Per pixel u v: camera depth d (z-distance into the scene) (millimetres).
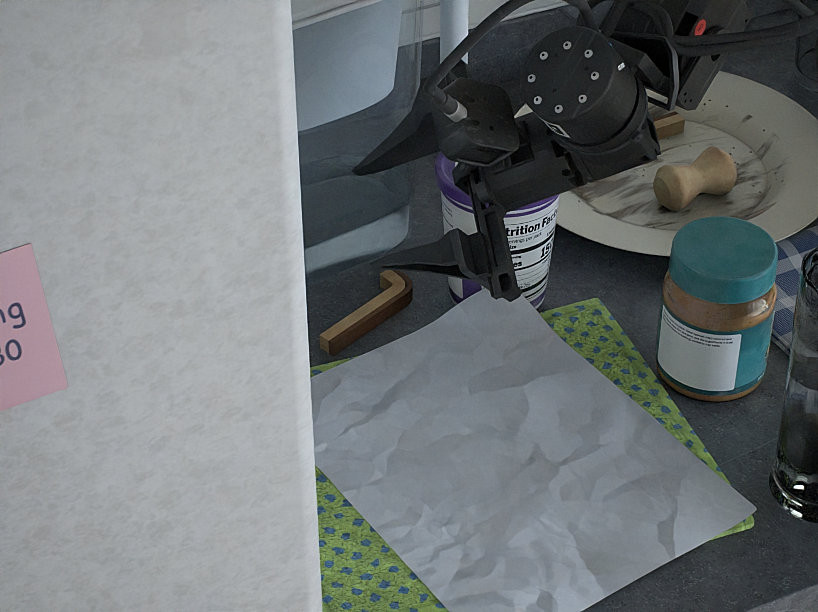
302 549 892
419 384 1340
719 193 1498
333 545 1221
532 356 1362
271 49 717
